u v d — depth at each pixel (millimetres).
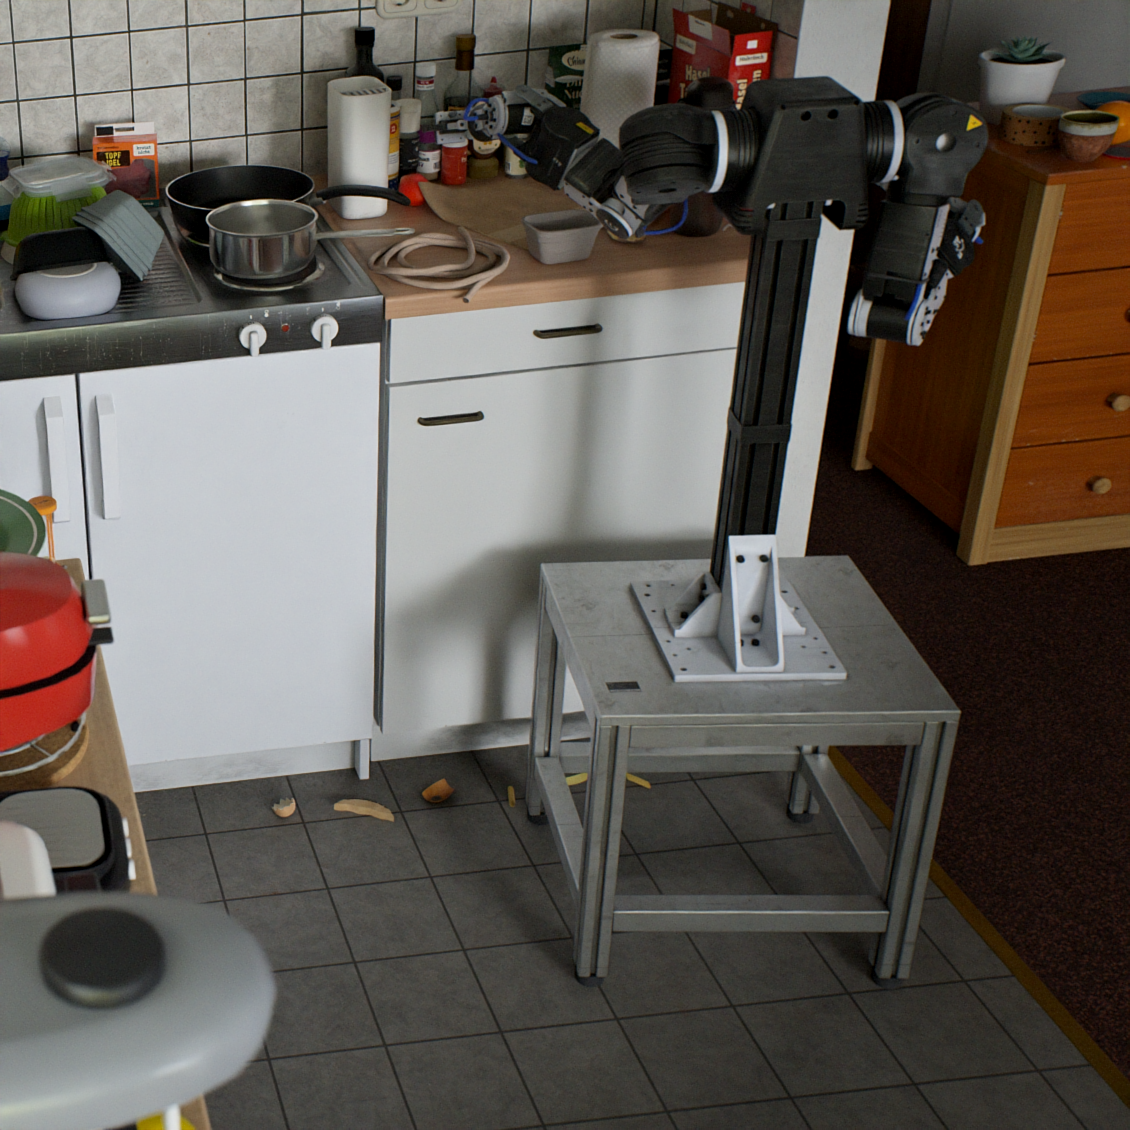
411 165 2944
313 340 2528
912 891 2351
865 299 2145
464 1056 2371
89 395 2539
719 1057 2340
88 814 1458
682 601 2428
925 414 3533
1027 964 2456
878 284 2122
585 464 2678
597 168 2331
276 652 2772
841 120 2027
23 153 3001
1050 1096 2250
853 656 2339
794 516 2885
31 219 2745
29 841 1222
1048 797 2772
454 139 2540
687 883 2648
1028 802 2764
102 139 2925
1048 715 2961
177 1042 718
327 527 2676
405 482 2664
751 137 2062
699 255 2562
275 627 2751
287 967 2546
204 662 2769
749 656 2325
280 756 2939
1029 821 2724
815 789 2642
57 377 2522
